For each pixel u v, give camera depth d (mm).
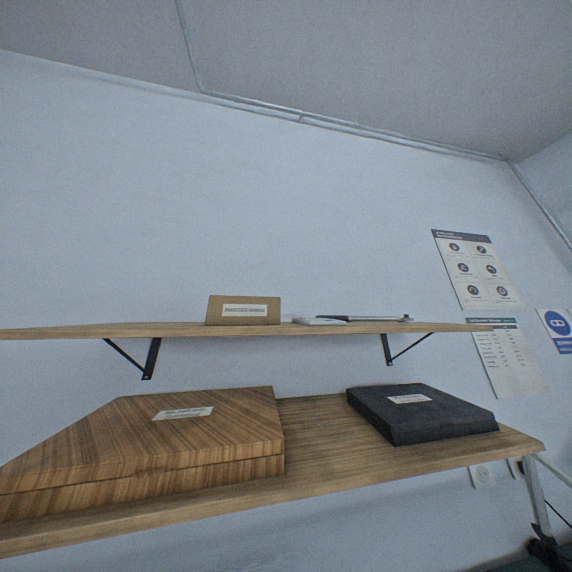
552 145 1204
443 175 1093
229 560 357
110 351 449
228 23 711
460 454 287
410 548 415
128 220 592
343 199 835
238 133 873
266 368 502
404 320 566
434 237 849
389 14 688
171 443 253
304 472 253
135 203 621
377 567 393
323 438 323
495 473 511
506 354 669
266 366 504
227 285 572
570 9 675
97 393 415
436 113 1025
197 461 237
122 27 721
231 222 667
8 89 706
